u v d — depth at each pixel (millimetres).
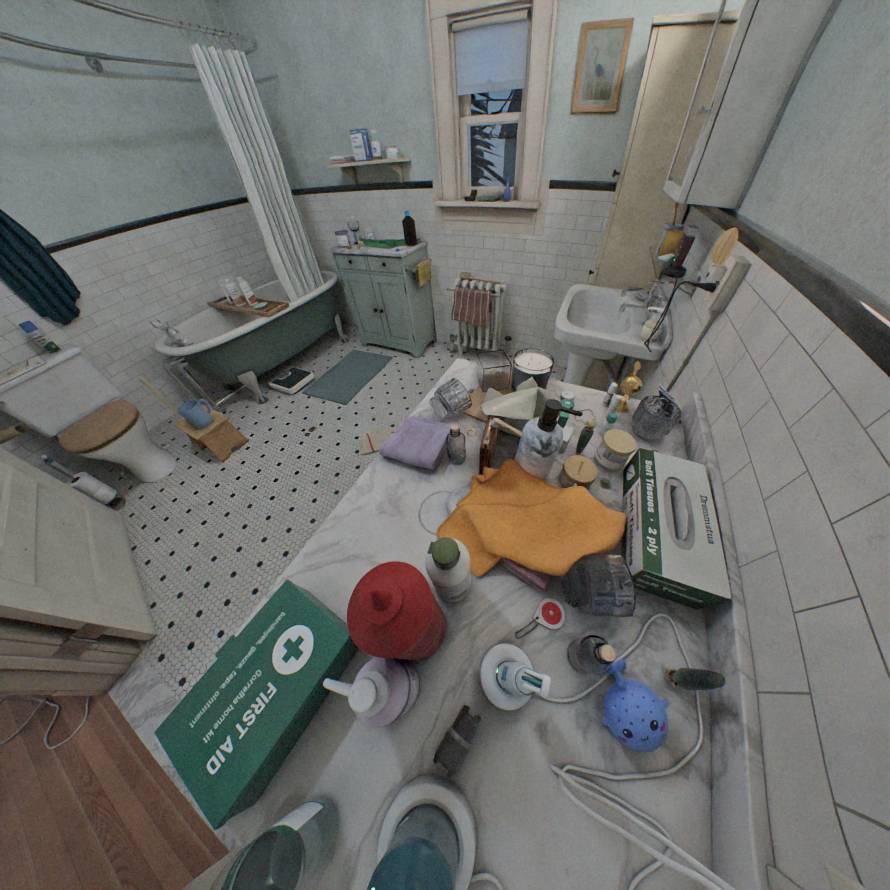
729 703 274
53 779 736
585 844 233
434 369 2307
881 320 232
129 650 960
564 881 217
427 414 683
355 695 220
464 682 334
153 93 1394
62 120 1149
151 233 1629
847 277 301
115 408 1450
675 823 236
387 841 227
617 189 1113
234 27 1463
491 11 1087
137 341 1738
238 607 1126
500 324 2145
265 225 1664
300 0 1274
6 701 866
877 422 228
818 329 325
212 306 2017
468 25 1137
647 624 362
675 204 986
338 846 238
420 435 608
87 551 1048
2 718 833
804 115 431
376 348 2594
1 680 650
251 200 1552
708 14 681
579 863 224
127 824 680
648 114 913
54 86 1093
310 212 2229
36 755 772
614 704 273
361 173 1860
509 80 1251
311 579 427
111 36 1178
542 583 389
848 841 154
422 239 2016
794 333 369
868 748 161
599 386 1815
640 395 1113
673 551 363
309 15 1313
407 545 461
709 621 353
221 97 1224
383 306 2193
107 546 1160
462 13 1119
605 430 594
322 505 1464
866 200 287
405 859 170
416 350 2380
